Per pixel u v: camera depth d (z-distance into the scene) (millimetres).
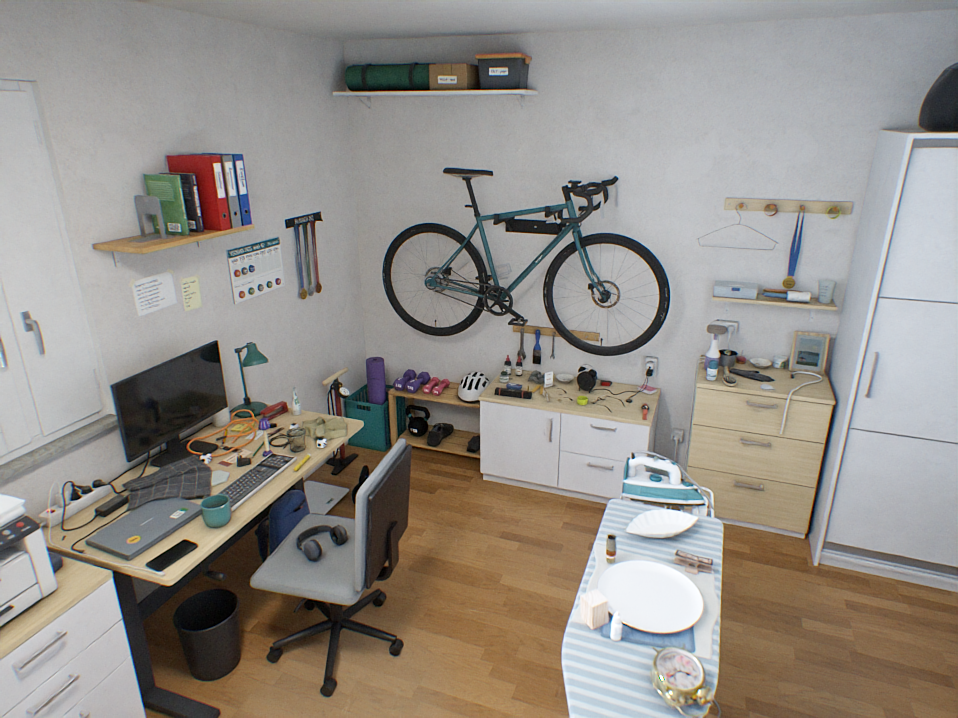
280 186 3440
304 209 3657
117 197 2542
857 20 2948
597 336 3850
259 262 3343
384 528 2404
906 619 2888
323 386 4056
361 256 4258
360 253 4253
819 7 2699
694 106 3285
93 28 2375
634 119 3402
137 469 2680
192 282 2947
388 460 2414
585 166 3567
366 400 4533
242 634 2803
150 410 2559
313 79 3598
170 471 2639
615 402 3629
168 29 2674
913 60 2926
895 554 3101
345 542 2639
